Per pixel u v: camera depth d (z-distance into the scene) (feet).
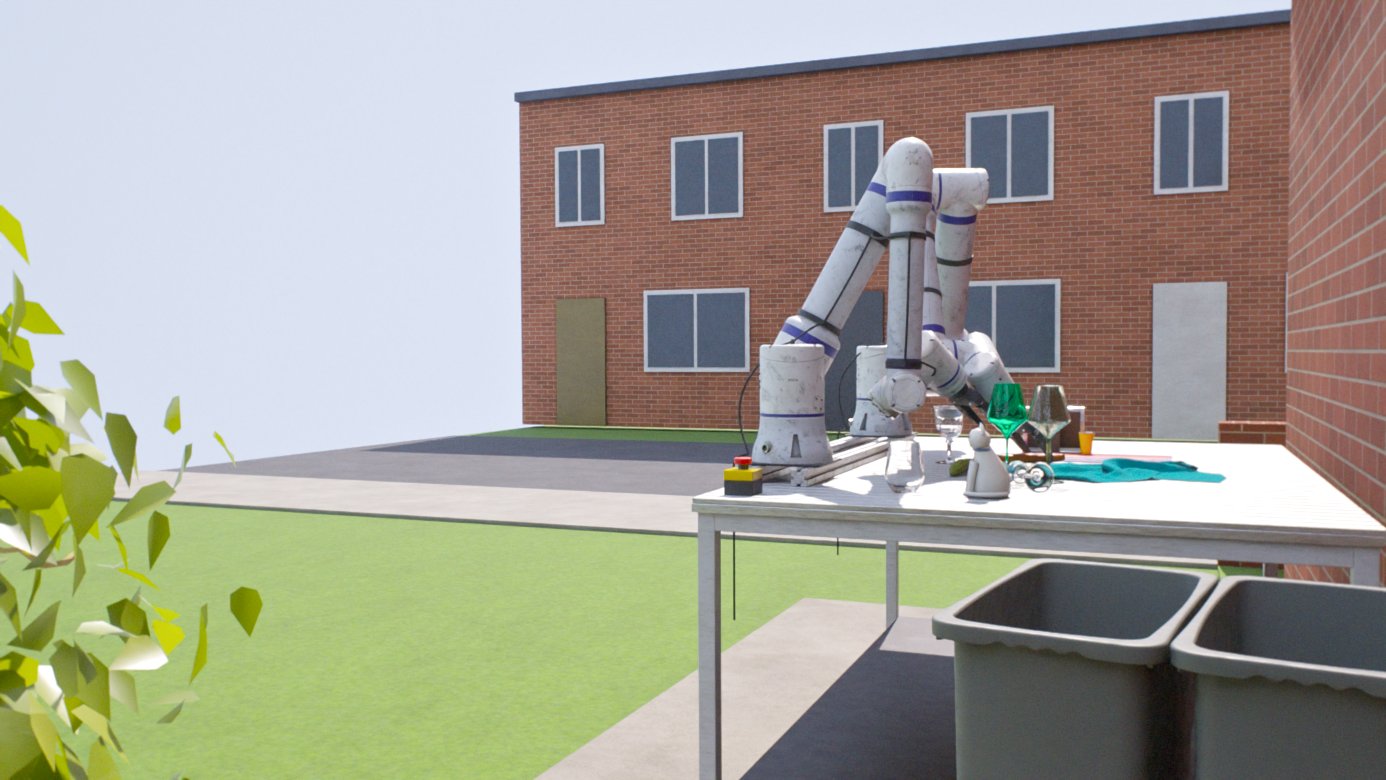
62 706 2.892
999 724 4.602
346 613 18.289
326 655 15.744
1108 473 9.194
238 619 2.853
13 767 2.155
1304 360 13.594
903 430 11.978
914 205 9.160
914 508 7.536
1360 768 3.941
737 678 13.973
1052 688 4.474
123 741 12.281
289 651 15.967
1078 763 4.445
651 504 30.423
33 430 2.646
